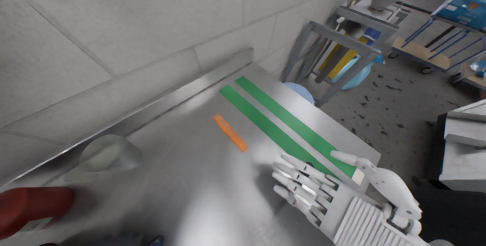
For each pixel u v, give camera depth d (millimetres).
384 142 1263
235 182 295
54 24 170
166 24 264
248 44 492
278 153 334
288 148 341
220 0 307
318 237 247
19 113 201
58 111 235
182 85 371
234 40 427
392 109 1496
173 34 287
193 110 395
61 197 245
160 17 249
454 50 2343
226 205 270
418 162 1165
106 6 193
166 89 373
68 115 250
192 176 298
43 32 168
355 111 1459
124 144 256
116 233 239
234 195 281
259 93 441
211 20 326
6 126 199
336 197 164
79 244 227
